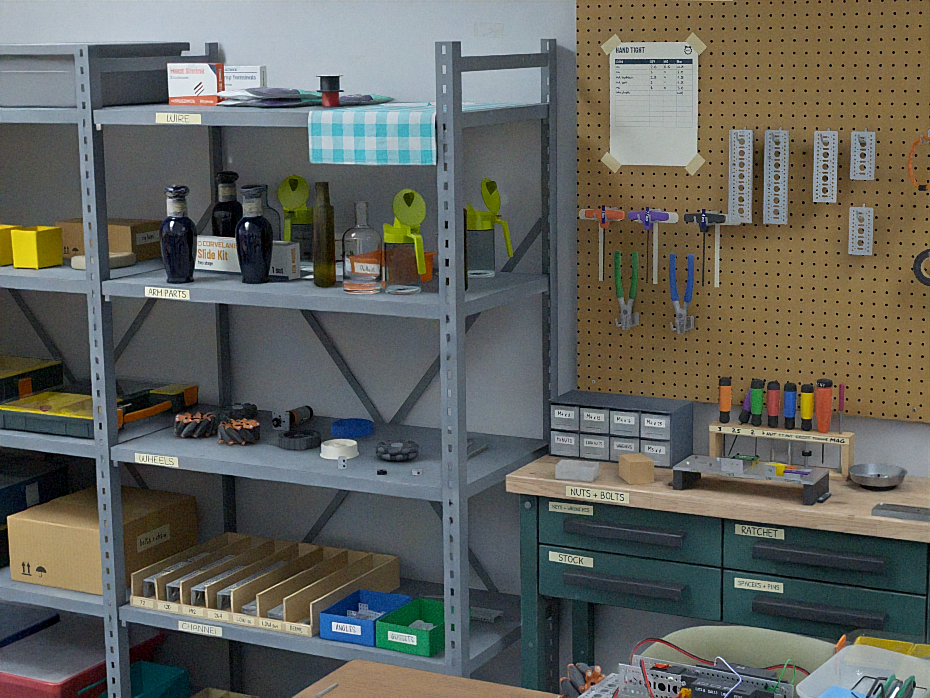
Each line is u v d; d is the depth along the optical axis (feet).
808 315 12.008
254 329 14.285
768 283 12.104
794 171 11.889
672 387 12.565
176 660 15.246
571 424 12.525
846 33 11.573
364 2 13.314
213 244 13.150
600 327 12.752
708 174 12.178
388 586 13.537
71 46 12.774
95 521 13.739
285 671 14.709
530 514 12.145
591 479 11.949
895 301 11.712
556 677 13.374
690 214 12.159
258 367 14.329
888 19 11.431
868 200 11.686
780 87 11.839
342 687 9.658
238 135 14.049
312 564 13.838
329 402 14.059
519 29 12.752
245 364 14.385
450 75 11.236
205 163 14.243
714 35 11.995
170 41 14.208
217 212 13.809
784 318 12.091
